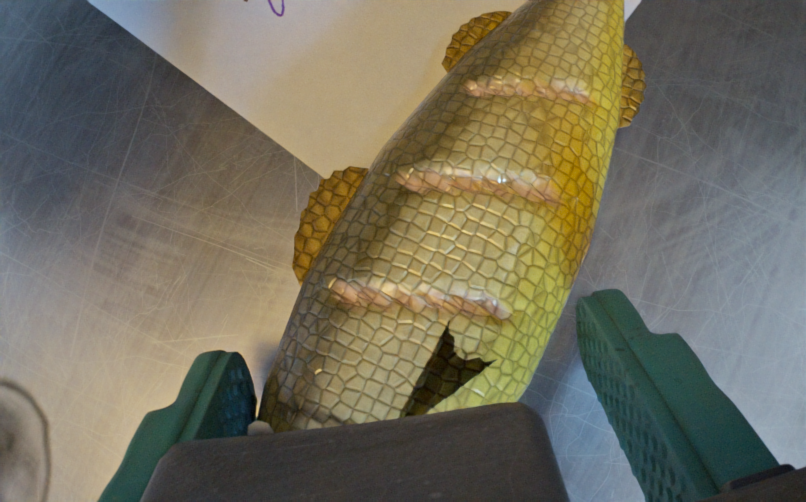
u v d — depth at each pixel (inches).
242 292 6.68
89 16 7.72
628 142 6.48
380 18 7.08
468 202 5.38
